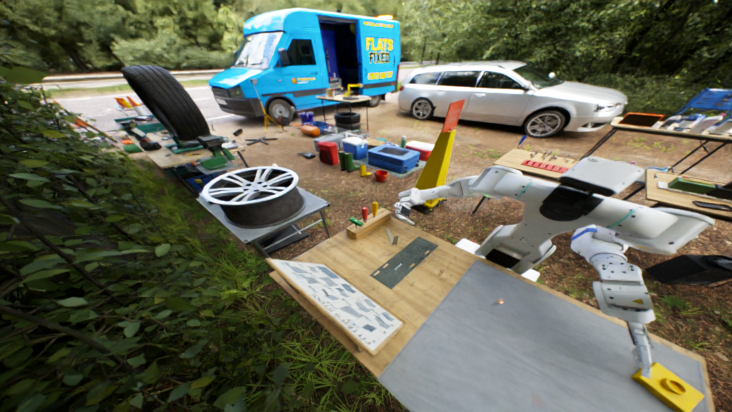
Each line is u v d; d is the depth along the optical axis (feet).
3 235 2.541
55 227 3.414
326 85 18.566
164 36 60.047
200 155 6.048
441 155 6.005
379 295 2.619
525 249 2.701
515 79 13.392
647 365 1.630
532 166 5.589
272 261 2.068
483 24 22.500
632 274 1.853
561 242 6.368
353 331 1.545
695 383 1.887
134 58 55.055
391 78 22.797
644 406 1.767
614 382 1.898
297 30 14.826
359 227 3.364
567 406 1.772
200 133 6.041
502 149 12.748
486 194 2.504
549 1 17.321
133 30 61.196
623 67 19.615
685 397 1.751
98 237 4.197
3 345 1.885
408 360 2.052
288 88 16.567
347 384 3.193
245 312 4.367
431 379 1.929
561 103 12.515
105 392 2.094
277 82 15.786
